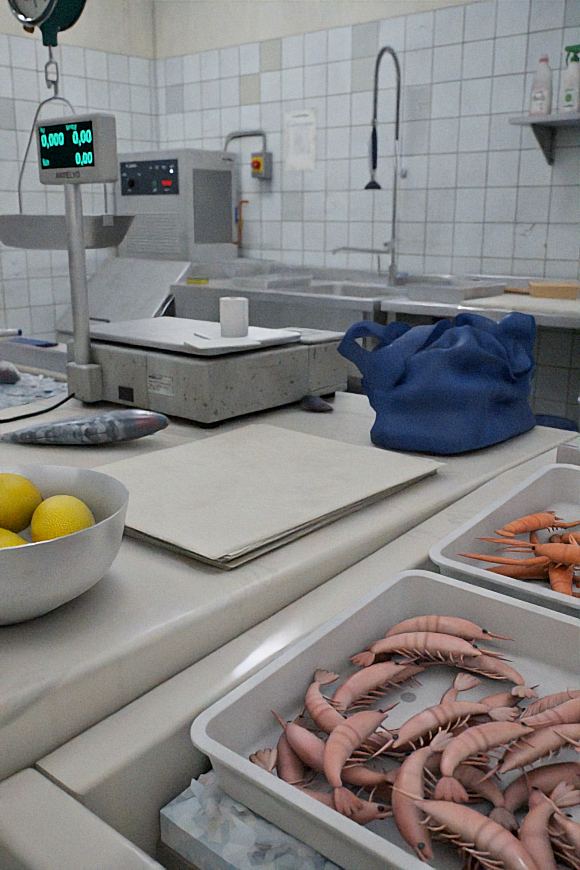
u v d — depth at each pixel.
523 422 1.159
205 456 1.015
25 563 0.567
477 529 0.818
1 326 4.390
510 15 3.423
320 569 0.761
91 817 0.497
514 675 0.632
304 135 4.228
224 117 4.566
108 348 1.304
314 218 4.292
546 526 0.848
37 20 1.585
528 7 3.369
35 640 0.606
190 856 0.561
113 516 0.617
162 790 0.578
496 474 1.007
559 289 3.262
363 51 3.911
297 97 4.215
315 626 0.692
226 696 0.584
